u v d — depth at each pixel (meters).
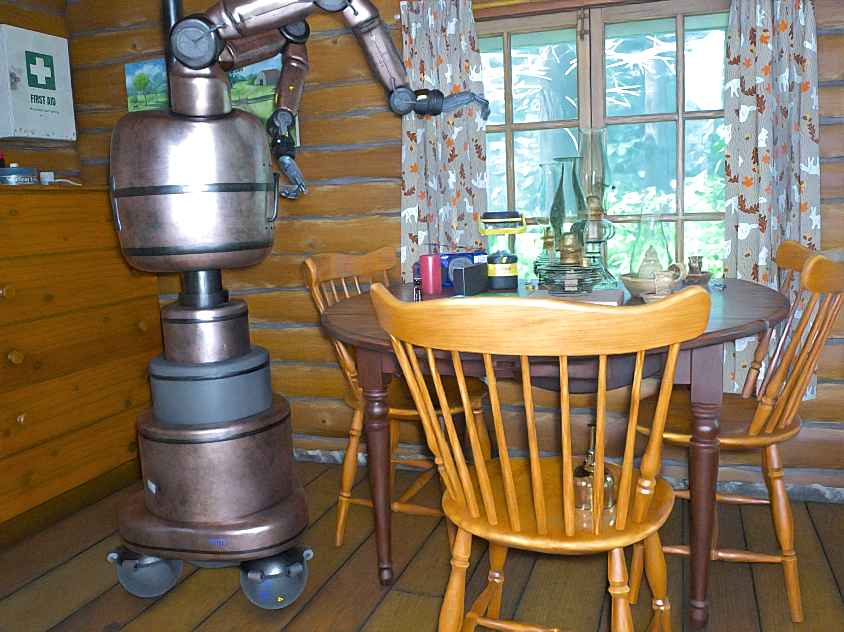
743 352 2.215
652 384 2.416
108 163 2.999
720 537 2.089
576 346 1.017
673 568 1.928
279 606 1.770
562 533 1.199
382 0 2.496
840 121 2.106
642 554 1.751
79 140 3.023
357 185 2.645
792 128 2.047
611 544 1.163
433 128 2.438
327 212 2.701
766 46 2.038
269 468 1.800
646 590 1.826
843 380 2.221
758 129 2.071
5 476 2.191
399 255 2.639
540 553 2.050
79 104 2.999
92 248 2.534
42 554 2.146
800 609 1.643
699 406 1.551
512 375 1.675
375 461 1.832
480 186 2.425
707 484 1.571
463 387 1.127
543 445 2.572
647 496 1.181
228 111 1.656
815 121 2.049
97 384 2.556
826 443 2.258
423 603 1.817
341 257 2.312
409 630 1.701
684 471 2.424
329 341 2.783
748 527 2.142
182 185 1.615
